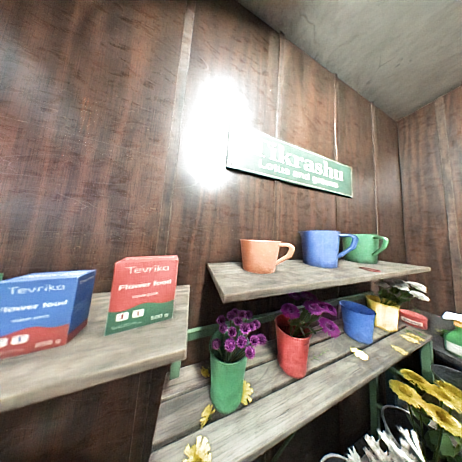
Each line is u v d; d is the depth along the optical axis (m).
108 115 0.340
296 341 0.321
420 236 0.855
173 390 0.287
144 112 0.371
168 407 0.259
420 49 0.635
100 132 0.331
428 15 0.540
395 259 0.852
